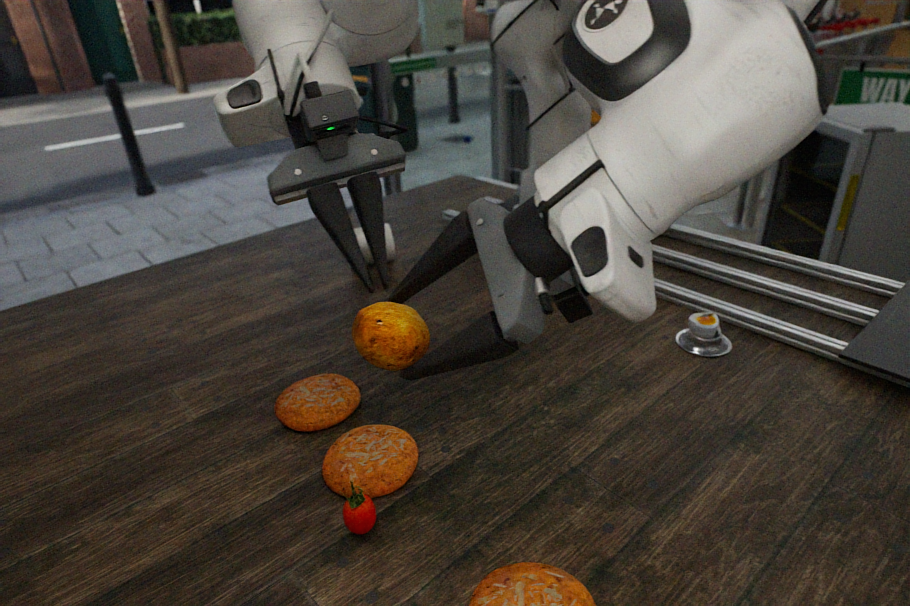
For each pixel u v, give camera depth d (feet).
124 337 2.801
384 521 1.729
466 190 4.602
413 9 1.810
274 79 1.657
